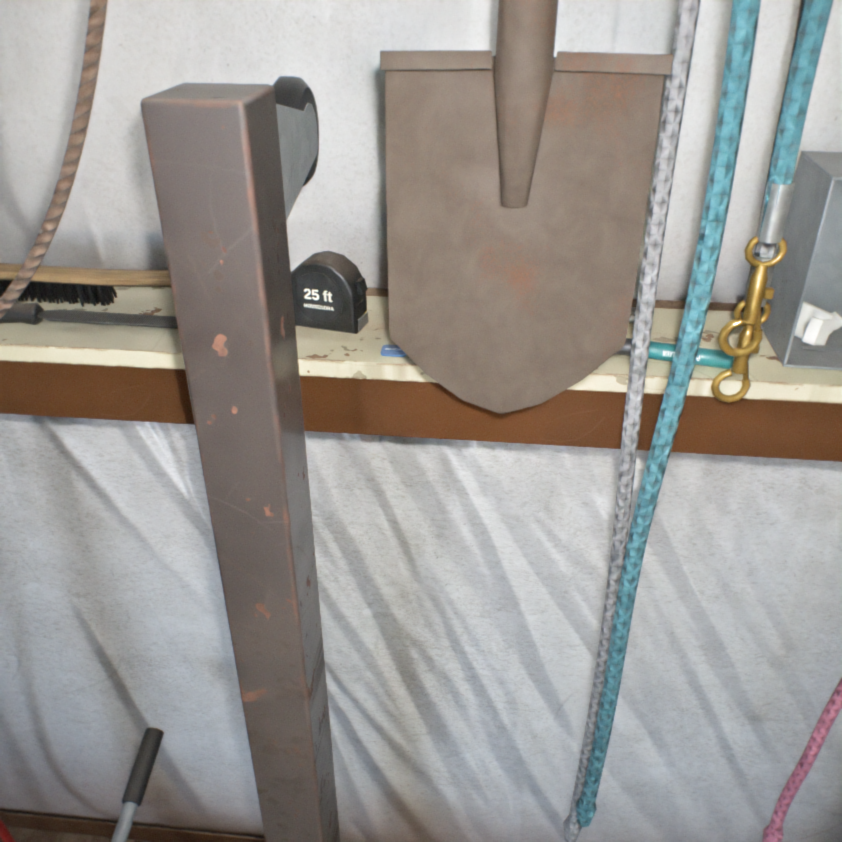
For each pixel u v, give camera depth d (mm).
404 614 1198
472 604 1168
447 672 1253
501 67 513
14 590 1257
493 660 1220
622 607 747
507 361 652
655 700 1240
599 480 1042
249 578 644
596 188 575
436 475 1070
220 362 543
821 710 1218
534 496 1063
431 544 1125
